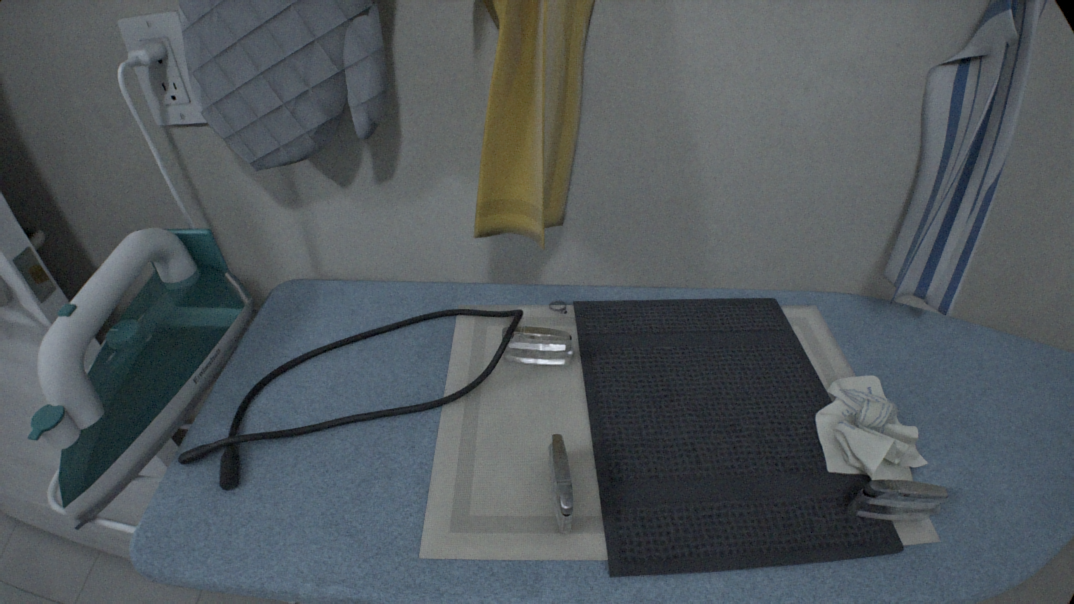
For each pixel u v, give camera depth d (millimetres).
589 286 604
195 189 582
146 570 359
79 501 389
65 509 379
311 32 407
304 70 429
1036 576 807
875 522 380
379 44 421
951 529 375
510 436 449
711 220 585
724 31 449
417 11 450
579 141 528
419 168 556
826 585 351
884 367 505
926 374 496
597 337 534
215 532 382
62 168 563
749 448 435
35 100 503
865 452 403
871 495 365
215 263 540
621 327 545
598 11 444
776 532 379
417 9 449
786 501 397
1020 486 397
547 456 435
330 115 461
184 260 515
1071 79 433
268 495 407
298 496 407
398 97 504
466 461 431
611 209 581
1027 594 819
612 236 605
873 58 453
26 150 545
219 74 433
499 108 436
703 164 539
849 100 482
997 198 539
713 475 416
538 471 424
